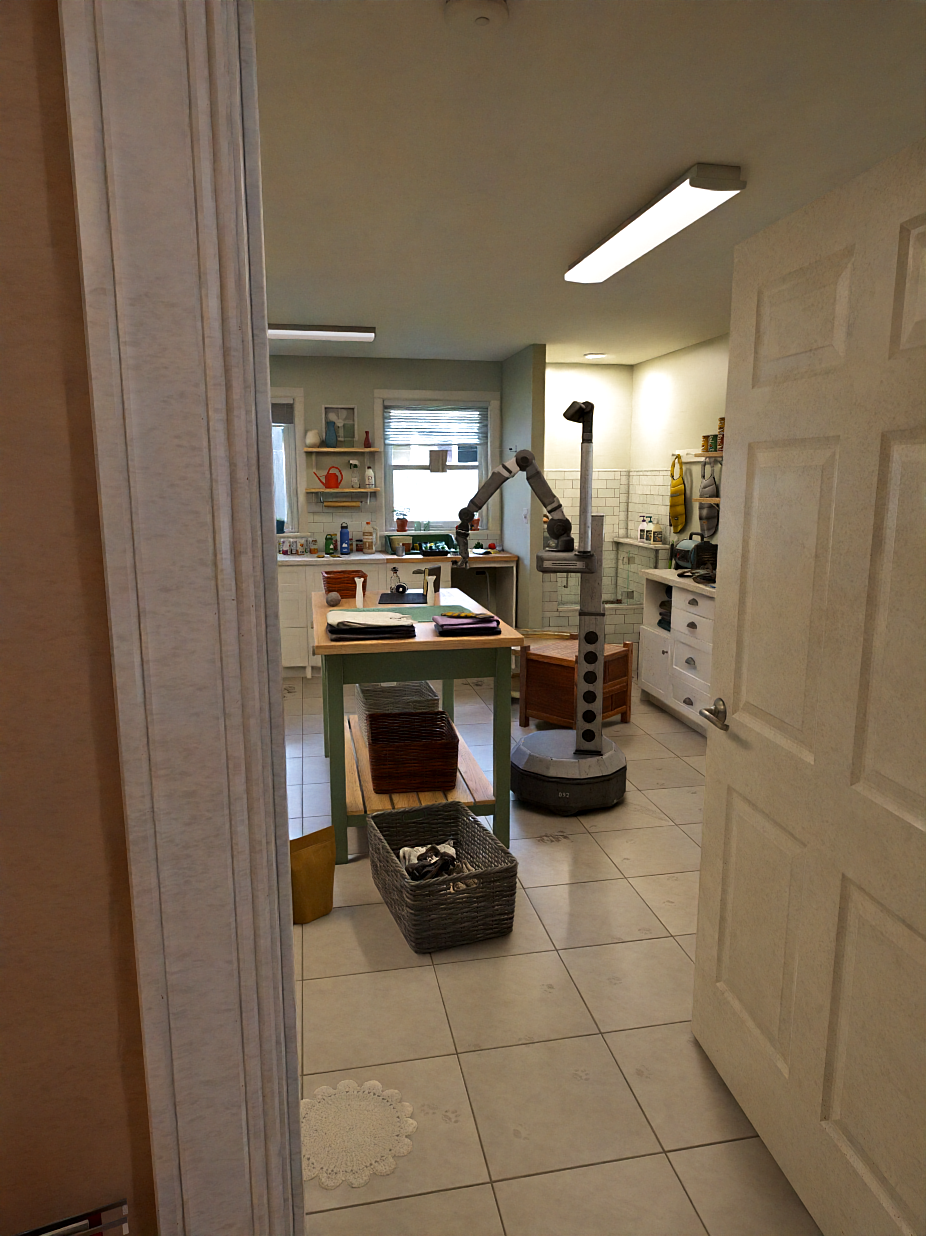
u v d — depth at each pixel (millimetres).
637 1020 2267
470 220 2965
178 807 642
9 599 606
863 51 1788
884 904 1400
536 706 4841
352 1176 1758
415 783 3337
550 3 1606
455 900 2583
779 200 2752
